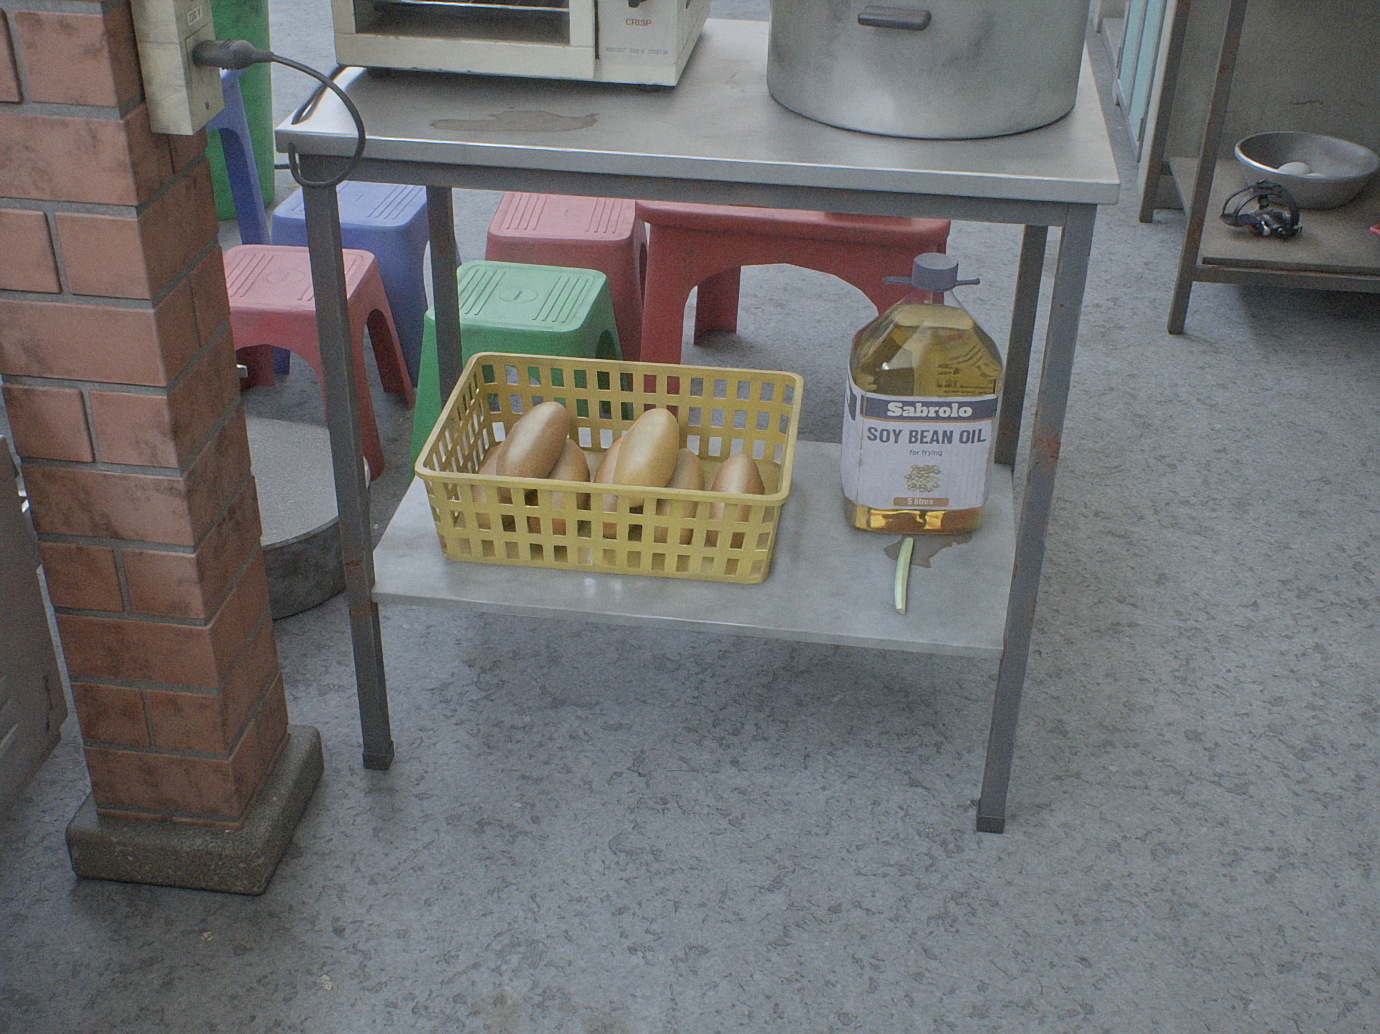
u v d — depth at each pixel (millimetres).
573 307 2372
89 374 1448
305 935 1684
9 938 1676
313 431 2333
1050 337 1518
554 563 1817
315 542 2122
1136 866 1790
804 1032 1589
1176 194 3439
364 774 1896
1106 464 2536
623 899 1734
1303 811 1870
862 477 1856
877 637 1723
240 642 1662
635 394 2001
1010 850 1807
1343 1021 1613
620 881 1757
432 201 1957
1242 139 3176
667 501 1849
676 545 1781
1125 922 1719
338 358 1629
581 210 2694
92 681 1637
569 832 1819
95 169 1347
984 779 1805
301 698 2013
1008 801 1875
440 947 1673
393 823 1827
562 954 1668
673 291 2252
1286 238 2932
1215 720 2007
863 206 1478
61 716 1606
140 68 1348
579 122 1530
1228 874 1782
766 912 1722
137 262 1384
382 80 1627
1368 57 3250
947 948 1684
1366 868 1794
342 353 1625
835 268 2195
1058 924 1715
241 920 1701
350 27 1579
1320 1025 1609
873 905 1733
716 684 2050
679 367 1980
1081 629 2164
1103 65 4328
